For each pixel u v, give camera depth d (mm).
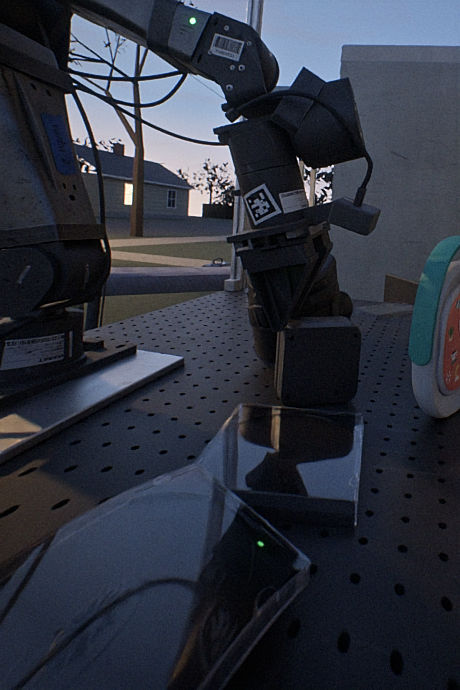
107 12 377
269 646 197
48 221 388
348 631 202
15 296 387
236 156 381
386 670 193
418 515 276
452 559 241
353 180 3829
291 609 208
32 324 399
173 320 715
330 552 239
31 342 400
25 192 387
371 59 3751
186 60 376
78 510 270
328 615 207
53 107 418
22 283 386
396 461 340
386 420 412
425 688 191
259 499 265
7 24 419
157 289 2746
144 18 373
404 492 300
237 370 512
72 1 386
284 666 192
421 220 3747
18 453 326
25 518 273
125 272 2649
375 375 531
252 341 634
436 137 3692
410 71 3701
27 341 399
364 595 216
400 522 268
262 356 536
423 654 198
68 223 403
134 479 291
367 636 201
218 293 985
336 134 370
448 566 236
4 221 390
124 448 326
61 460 315
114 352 480
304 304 496
